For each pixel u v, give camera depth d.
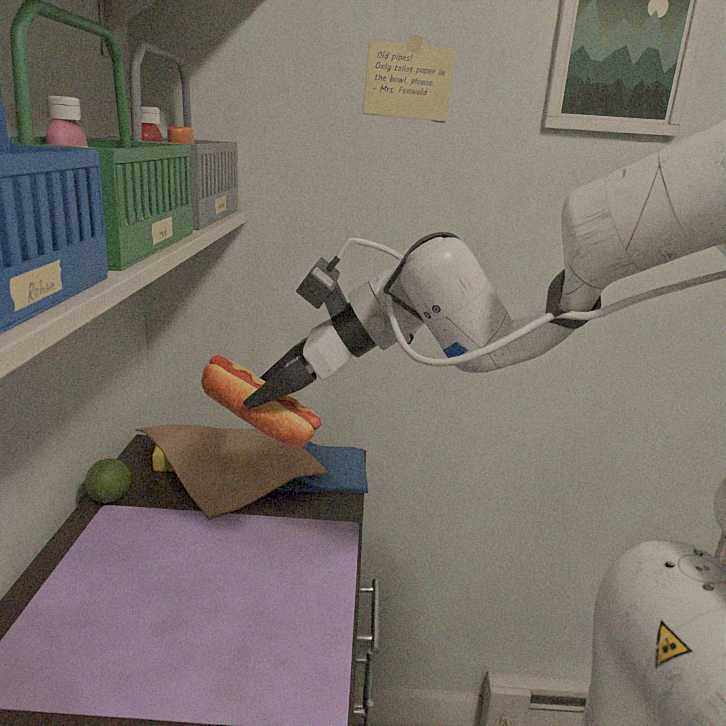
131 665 0.655
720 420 1.225
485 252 1.126
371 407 1.237
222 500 0.944
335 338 0.679
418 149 1.069
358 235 1.122
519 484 1.287
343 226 1.117
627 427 1.236
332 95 1.044
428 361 0.562
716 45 1.002
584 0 0.978
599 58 1.005
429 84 1.033
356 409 1.239
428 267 0.573
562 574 1.360
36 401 0.813
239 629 0.711
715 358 1.182
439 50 1.015
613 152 1.062
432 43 1.013
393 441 1.261
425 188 1.091
